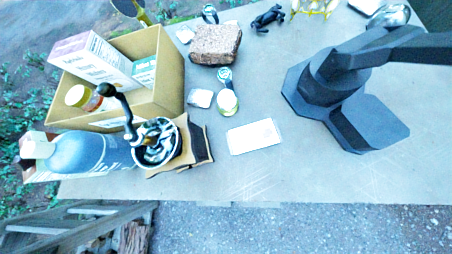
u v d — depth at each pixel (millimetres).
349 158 281
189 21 528
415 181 249
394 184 254
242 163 324
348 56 191
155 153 212
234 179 317
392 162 264
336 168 281
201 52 360
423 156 257
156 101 284
